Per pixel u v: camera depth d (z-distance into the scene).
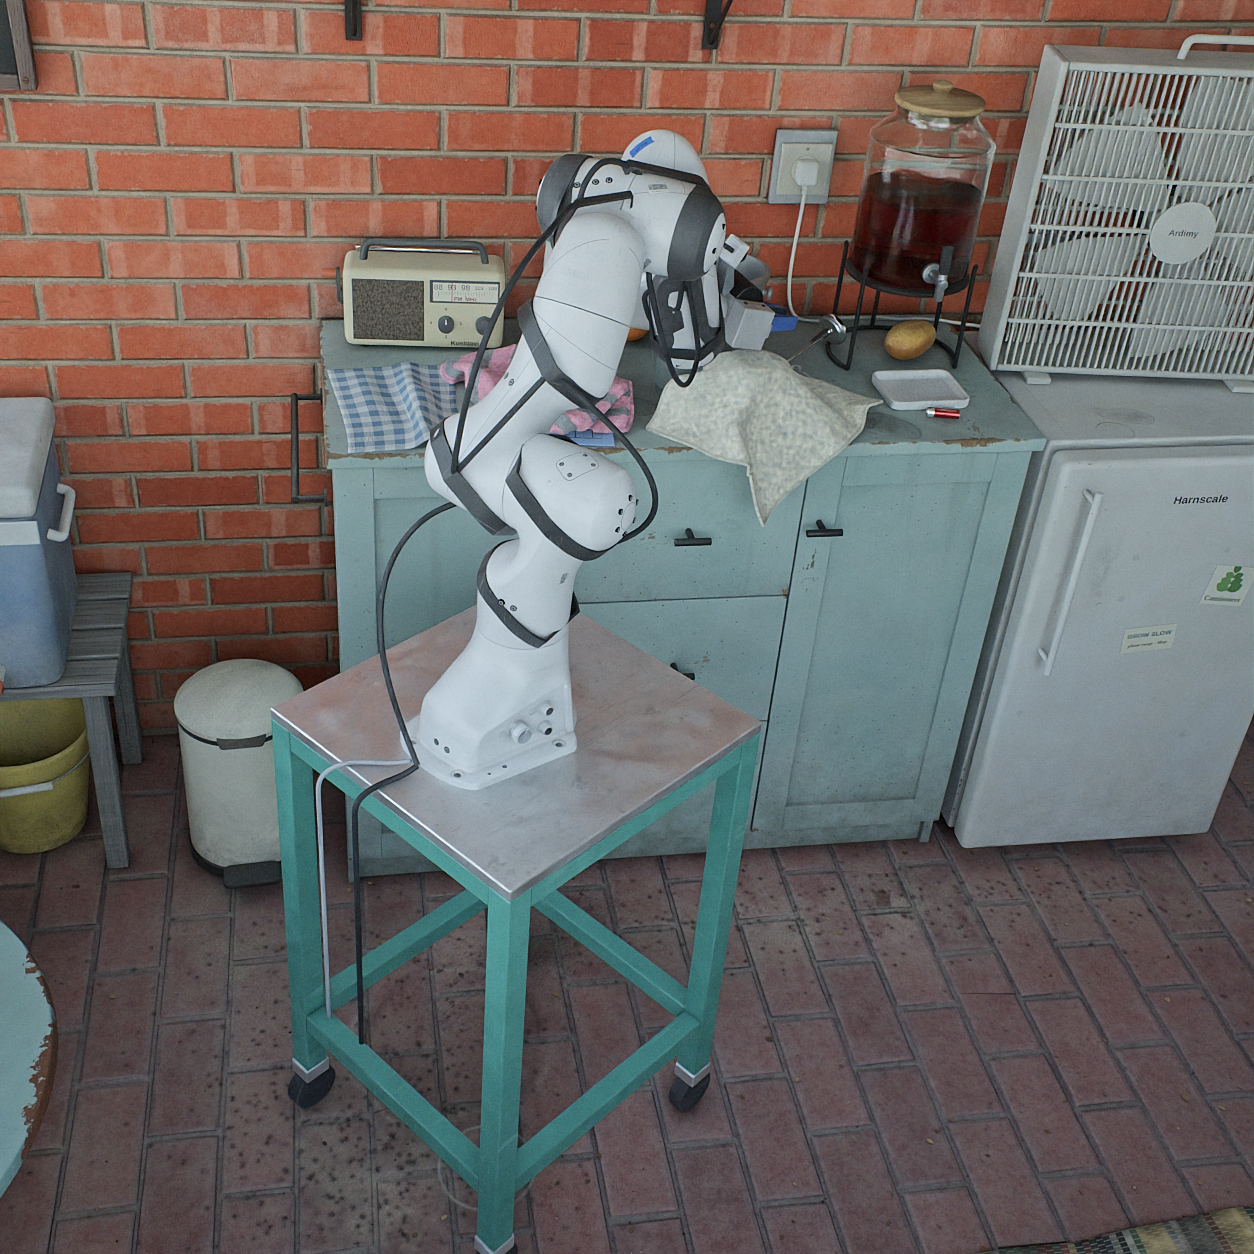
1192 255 2.433
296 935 2.078
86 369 2.509
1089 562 2.439
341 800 2.836
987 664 2.627
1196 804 2.803
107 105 2.283
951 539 2.439
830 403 2.333
